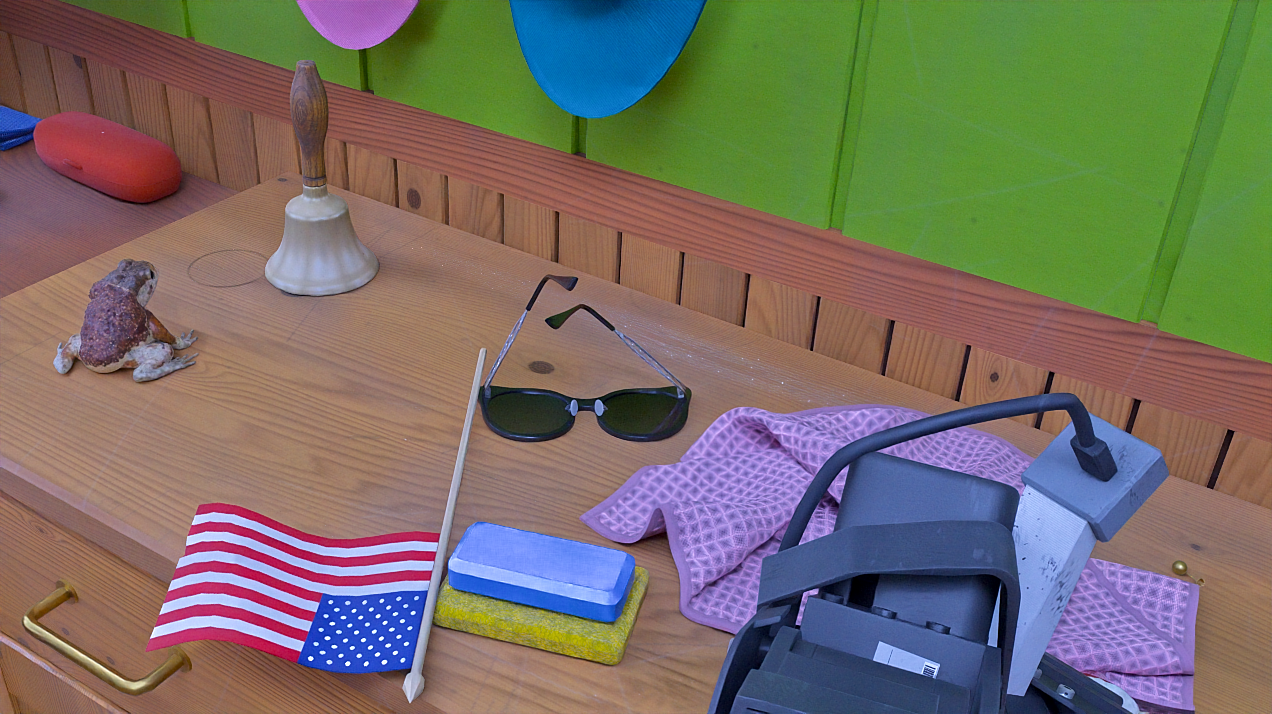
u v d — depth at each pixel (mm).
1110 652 618
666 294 933
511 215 980
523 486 732
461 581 627
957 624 400
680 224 898
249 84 1075
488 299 915
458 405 799
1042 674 484
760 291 886
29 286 897
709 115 846
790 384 840
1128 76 694
